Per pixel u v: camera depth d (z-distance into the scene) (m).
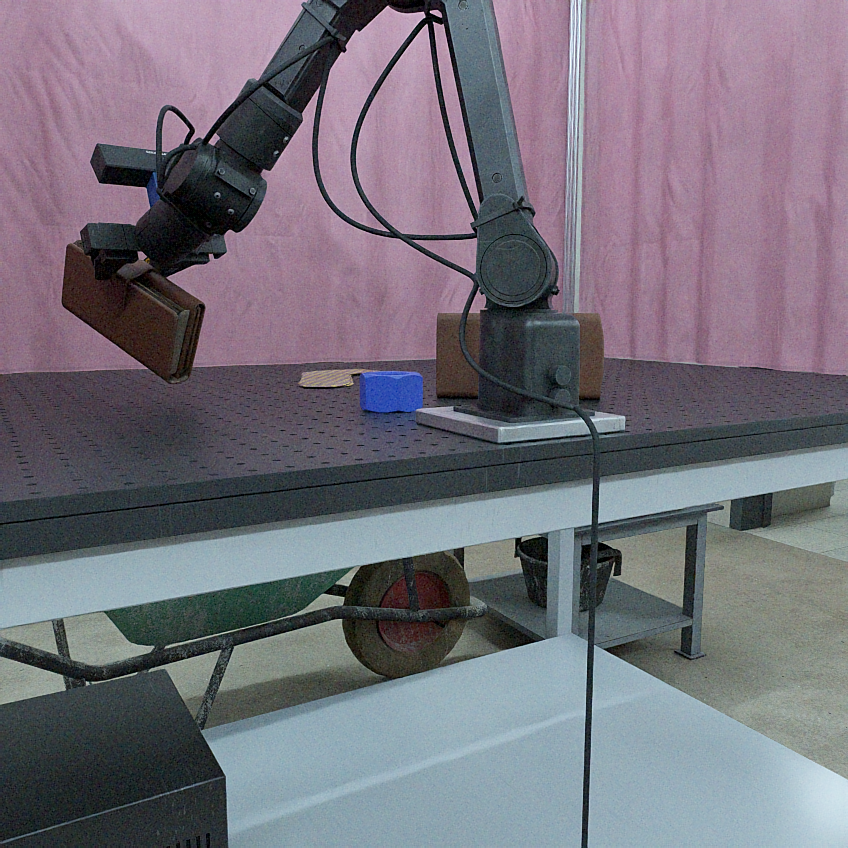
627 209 1.673
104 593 0.471
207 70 1.370
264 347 1.484
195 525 0.484
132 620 1.553
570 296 1.799
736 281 1.446
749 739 1.411
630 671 1.675
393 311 1.618
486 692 1.583
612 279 1.706
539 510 0.634
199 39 1.355
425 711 1.507
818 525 3.674
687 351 1.570
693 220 1.534
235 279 1.449
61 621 1.896
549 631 1.880
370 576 2.034
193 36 1.349
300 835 1.152
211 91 1.379
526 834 1.155
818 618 2.567
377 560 0.564
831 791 1.259
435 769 1.317
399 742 1.399
